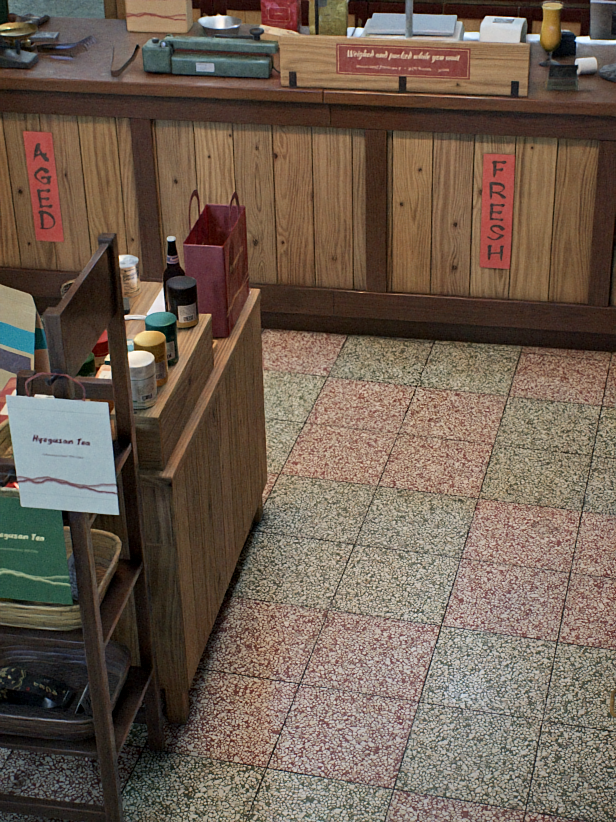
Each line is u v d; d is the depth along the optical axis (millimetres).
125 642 3630
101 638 3101
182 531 3494
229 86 4970
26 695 3394
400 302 5273
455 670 3888
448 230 5131
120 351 3106
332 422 4917
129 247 5373
